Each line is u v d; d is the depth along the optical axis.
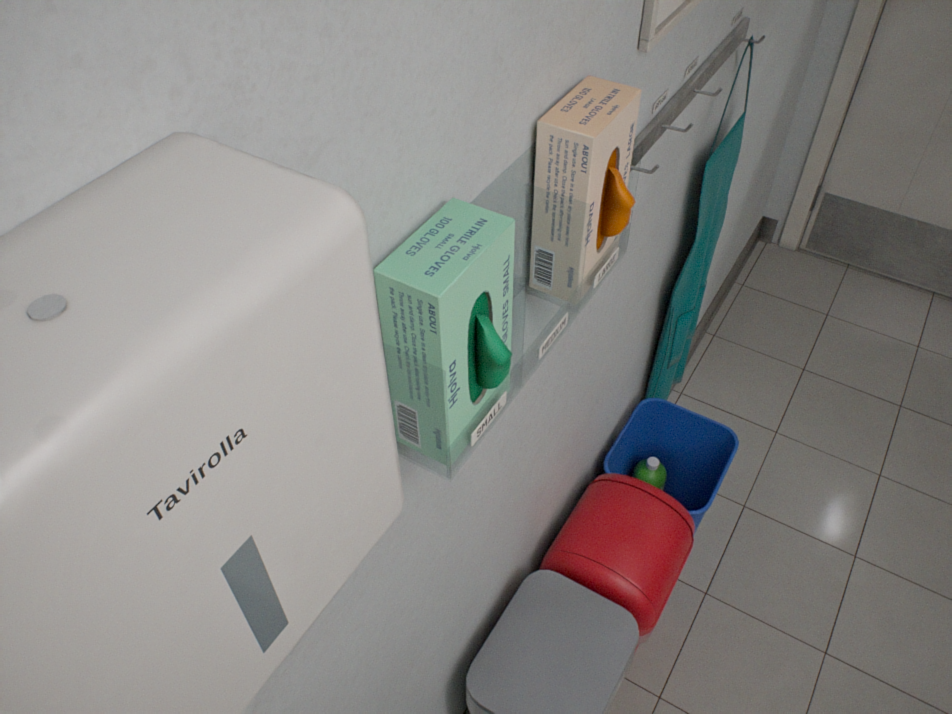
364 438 0.489
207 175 0.401
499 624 1.439
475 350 0.746
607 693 1.349
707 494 2.028
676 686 1.794
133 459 0.317
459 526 1.147
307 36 0.495
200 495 0.365
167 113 0.424
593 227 0.908
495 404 0.814
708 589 1.966
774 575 1.990
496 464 1.189
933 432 2.313
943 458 2.245
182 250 0.357
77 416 0.293
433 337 0.666
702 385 2.452
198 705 0.435
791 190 2.790
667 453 2.037
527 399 1.201
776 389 2.438
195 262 0.351
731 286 2.779
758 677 1.807
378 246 0.664
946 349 2.557
